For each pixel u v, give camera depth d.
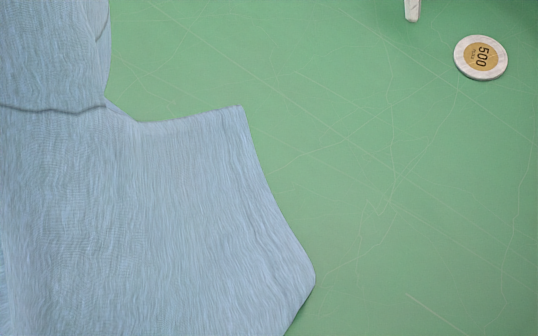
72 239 0.370
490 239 0.499
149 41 0.551
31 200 0.362
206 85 0.538
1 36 0.326
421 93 0.539
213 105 0.532
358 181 0.513
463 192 0.512
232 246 0.459
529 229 0.503
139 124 0.390
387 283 0.487
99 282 0.380
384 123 0.530
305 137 0.524
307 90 0.538
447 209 0.507
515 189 0.513
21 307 0.386
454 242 0.498
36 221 0.366
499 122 0.532
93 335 0.386
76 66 0.340
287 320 0.464
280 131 0.526
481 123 0.531
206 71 0.542
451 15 0.564
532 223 0.504
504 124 0.531
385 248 0.496
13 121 0.348
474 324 0.478
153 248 0.396
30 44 0.326
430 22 0.562
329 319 0.478
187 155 0.436
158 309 0.402
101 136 0.363
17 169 0.358
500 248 0.497
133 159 0.381
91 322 0.384
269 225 0.482
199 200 0.443
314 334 0.474
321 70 0.544
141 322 0.396
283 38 0.554
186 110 0.530
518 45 0.556
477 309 0.482
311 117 0.530
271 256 0.473
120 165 0.374
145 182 0.390
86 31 0.338
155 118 0.528
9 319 0.462
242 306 0.450
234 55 0.548
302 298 0.473
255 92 0.537
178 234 0.416
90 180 0.366
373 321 0.478
